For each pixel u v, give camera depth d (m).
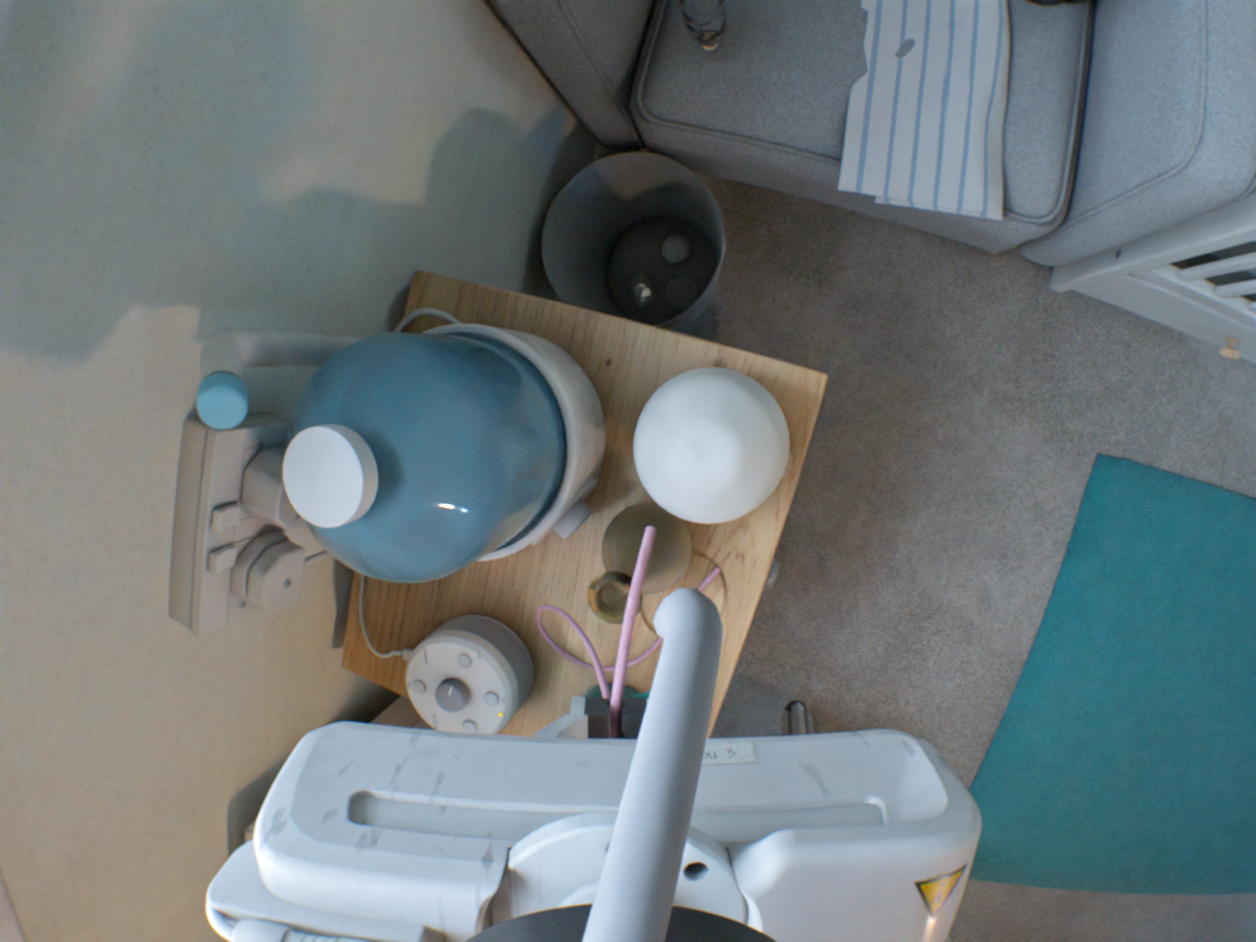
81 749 0.316
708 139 0.628
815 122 0.587
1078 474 0.941
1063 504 0.951
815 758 0.181
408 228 0.560
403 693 0.597
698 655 0.065
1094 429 0.930
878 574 1.026
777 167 0.641
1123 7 0.466
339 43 0.390
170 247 0.320
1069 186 0.554
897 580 1.020
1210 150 0.356
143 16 0.243
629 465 0.531
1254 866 0.868
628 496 0.533
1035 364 0.944
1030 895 1.001
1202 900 0.910
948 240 0.957
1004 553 0.978
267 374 0.437
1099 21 0.526
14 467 0.252
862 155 0.570
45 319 0.252
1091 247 0.611
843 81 0.568
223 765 0.473
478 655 0.501
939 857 0.126
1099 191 0.520
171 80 0.278
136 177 0.280
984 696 1.001
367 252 0.512
